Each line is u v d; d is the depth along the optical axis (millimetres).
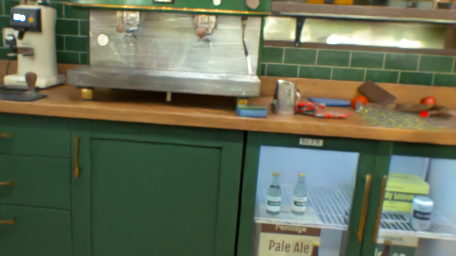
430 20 1621
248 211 1490
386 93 1802
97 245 1587
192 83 1440
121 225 1558
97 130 1477
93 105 1459
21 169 1541
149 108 1459
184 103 1607
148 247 1566
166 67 1675
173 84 1448
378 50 1864
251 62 1636
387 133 1335
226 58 1643
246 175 1461
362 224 1411
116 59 1689
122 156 1497
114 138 1477
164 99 1680
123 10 1466
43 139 1506
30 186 1552
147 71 1580
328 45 1881
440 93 1859
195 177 1486
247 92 1427
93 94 1711
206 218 1516
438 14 1595
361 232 1418
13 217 1589
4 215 1591
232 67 1648
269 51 1916
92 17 1662
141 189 1517
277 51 1912
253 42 1619
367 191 1384
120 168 1508
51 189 1546
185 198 1507
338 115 1443
